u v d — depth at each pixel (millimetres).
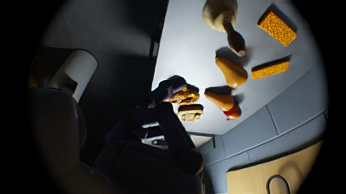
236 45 194
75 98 1104
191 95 490
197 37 336
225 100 486
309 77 407
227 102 483
